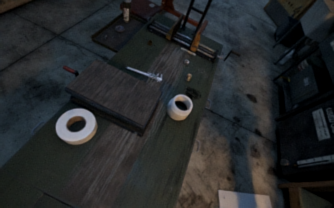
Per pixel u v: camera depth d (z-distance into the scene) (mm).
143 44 1121
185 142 803
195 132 849
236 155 1453
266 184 1377
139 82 765
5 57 1382
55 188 574
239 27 2874
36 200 544
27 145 622
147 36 1181
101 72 738
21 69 1361
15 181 556
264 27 3162
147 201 626
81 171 622
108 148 693
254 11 3486
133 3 1631
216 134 1519
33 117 1182
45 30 1661
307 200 1163
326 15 1836
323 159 1127
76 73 747
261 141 1614
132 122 654
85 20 1905
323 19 1867
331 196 1342
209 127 1541
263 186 1360
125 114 657
